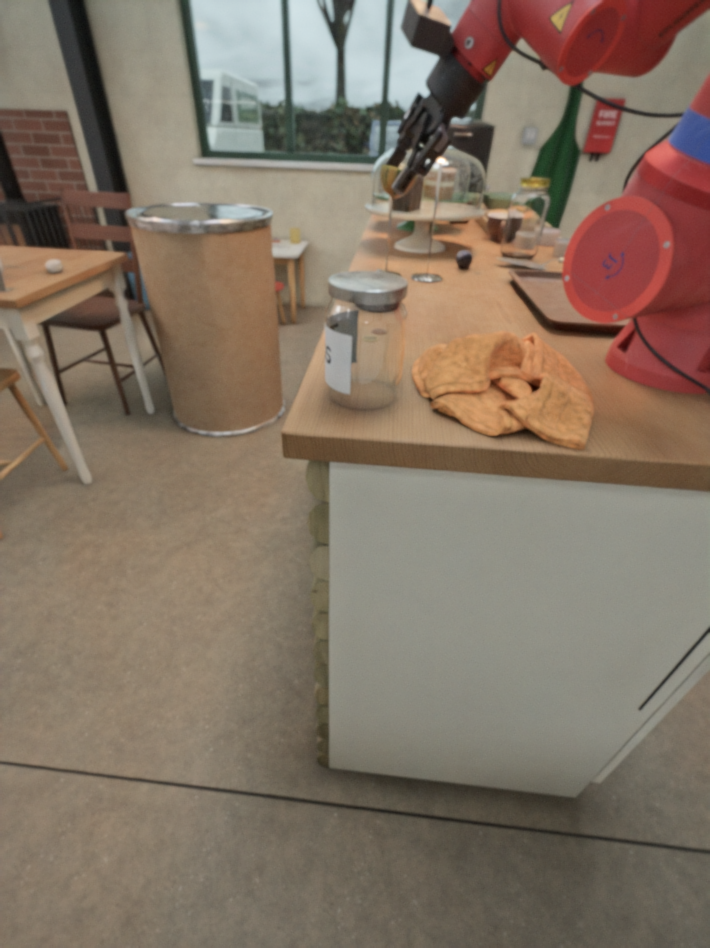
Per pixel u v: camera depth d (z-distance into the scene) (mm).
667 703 744
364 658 751
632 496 502
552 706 785
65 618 1340
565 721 812
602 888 888
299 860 909
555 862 918
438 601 644
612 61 547
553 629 657
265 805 982
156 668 1224
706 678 1245
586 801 1005
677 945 828
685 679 703
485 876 898
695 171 387
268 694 1176
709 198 388
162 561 1527
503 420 463
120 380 2208
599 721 800
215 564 1523
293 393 2540
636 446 467
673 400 554
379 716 869
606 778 1042
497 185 3198
